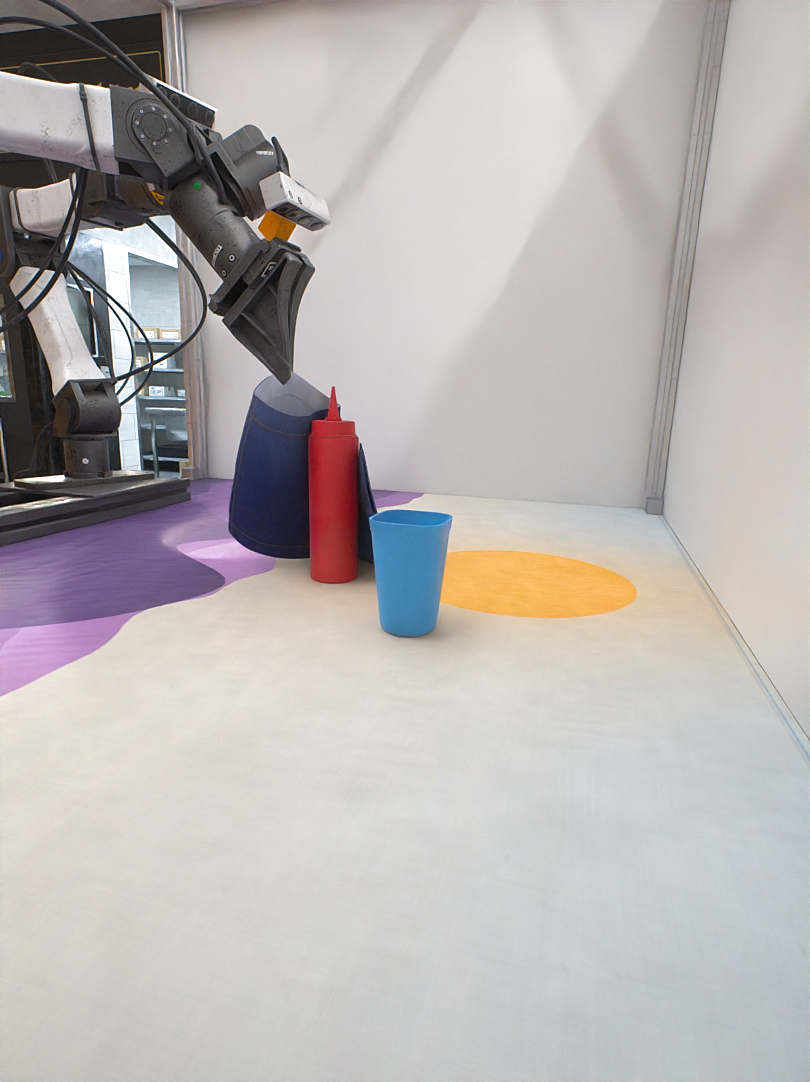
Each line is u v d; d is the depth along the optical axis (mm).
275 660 471
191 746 355
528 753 357
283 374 649
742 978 224
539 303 1161
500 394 1215
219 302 619
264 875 263
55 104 565
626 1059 196
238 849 277
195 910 245
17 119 560
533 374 1190
